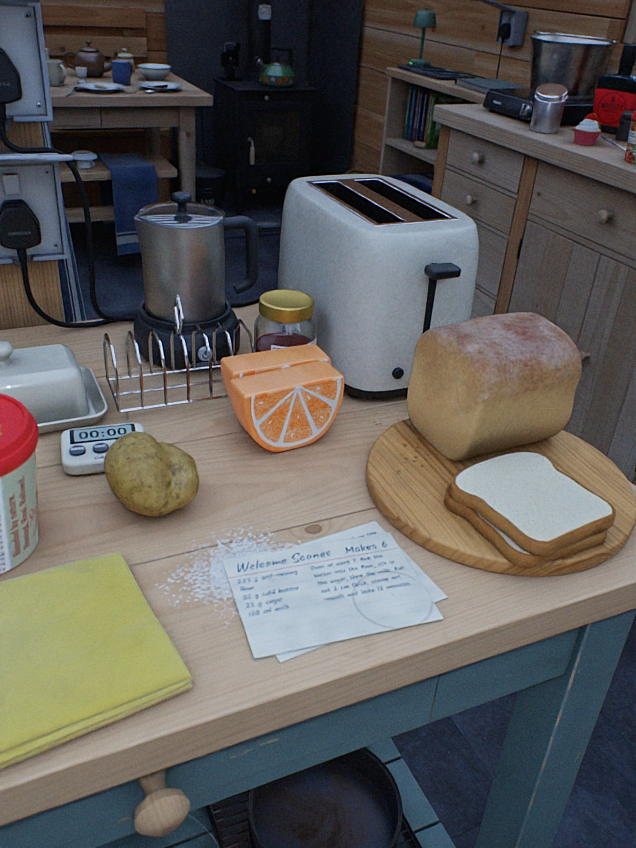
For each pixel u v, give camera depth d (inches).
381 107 158.79
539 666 28.69
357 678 21.51
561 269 86.51
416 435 30.91
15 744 18.20
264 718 20.66
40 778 18.25
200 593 23.51
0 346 29.99
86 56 138.84
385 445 30.13
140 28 166.11
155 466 25.37
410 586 24.23
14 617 21.64
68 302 43.78
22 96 32.80
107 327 39.35
